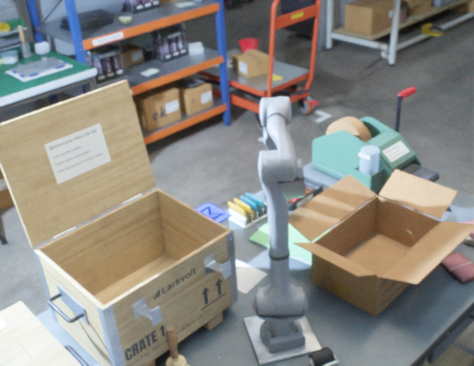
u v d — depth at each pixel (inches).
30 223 53.19
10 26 133.46
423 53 212.87
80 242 56.68
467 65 200.07
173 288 51.38
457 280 61.99
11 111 145.79
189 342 56.54
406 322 57.20
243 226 72.18
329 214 63.90
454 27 237.36
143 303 49.20
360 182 73.88
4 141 50.51
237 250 68.58
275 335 54.91
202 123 171.80
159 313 47.29
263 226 71.77
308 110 171.12
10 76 120.61
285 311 53.28
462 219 71.37
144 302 49.25
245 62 162.82
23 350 42.46
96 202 57.42
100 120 56.37
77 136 55.00
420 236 65.27
